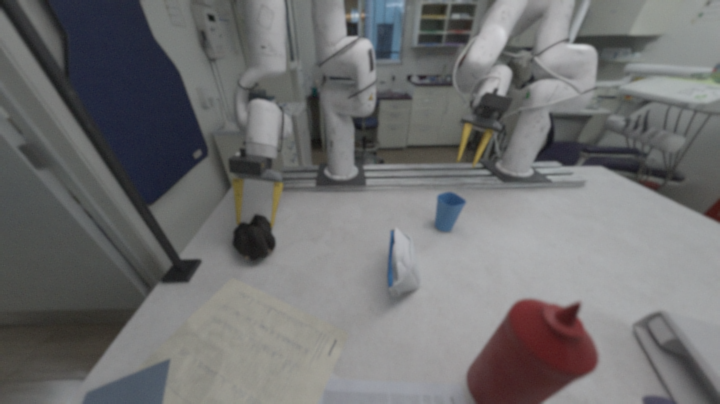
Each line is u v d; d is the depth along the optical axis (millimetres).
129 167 933
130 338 418
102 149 359
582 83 692
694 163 1879
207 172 1541
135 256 1076
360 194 814
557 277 528
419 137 3397
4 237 937
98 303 1214
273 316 451
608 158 1644
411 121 3259
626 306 470
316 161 3124
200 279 522
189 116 1309
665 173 1618
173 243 1229
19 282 1098
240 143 1529
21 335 1269
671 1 1922
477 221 692
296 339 416
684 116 1930
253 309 462
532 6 721
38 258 1011
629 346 408
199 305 471
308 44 3114
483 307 468
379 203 769
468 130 663
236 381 364
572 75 723
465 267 551
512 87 1600
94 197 898
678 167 1970
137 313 457
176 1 1281
